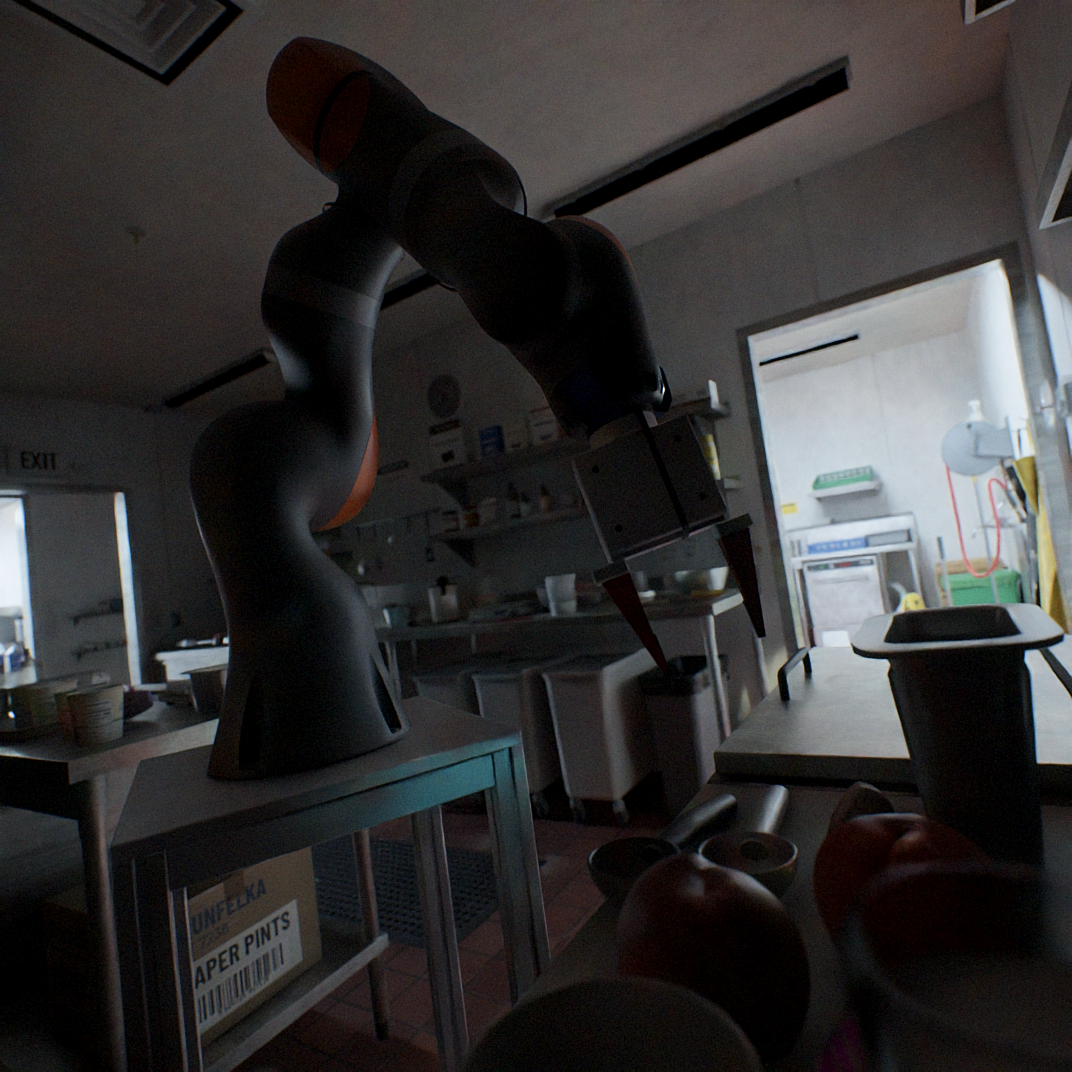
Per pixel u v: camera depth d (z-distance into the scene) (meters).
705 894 0.279
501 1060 0.225
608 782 2.661
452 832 2.905
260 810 0.599
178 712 1.526
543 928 0.725
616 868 0.430
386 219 0.652
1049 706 0.617
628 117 2.362
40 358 3.697
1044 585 2.755
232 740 0.712
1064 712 0.594
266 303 0.741
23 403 4.174
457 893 2.321
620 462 0.525
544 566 3.685
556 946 1.923
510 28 1.904
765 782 0.588
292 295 0.724
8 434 4.081
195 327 3.579
